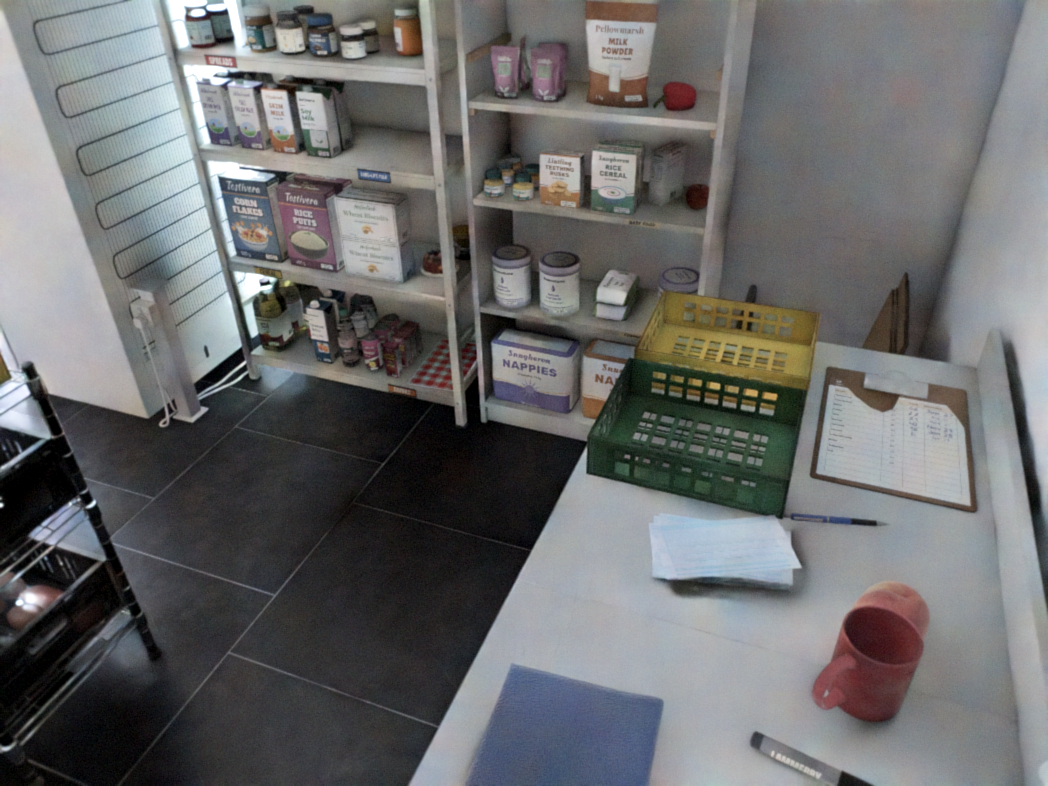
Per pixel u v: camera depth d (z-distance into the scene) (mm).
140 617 1977
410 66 2190
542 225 2690
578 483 1218
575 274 2475
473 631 2111
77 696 1977
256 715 1923
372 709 1929
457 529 2421
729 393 1326
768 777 837
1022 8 1943
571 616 1013
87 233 2481
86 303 2639
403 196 2527
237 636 2114
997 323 1528
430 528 2426
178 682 2003
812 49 2152
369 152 2508
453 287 2519
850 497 1181
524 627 1000
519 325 2947
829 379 1426
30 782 1769
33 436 1701
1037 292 1295
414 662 2036
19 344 2905
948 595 1028
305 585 2253
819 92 2202
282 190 2600
